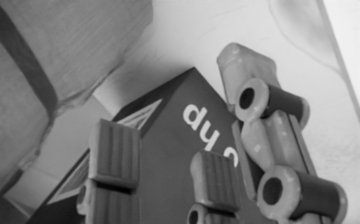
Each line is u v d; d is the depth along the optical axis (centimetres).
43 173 116.5
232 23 44.0
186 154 45.0
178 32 47.9
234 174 21.4
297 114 14.1
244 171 13.1
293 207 11.0
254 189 12.5
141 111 50.7
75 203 40.1
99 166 17.4
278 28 42.2
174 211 41.7
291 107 14.0
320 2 38.2
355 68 40.9
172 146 44.0
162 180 41.8
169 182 42.3
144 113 48.9
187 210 42.8
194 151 45.8
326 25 39.4
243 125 13.9
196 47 48.2
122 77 56.9
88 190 17.0
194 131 46.8
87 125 126.4
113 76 57.6
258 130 13.4
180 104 46.6
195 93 48.7
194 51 48.7
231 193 20.6
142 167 40.7
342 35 39.2
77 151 120.9
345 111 45.2
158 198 40.9
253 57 15.9
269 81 14.9
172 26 47.7
